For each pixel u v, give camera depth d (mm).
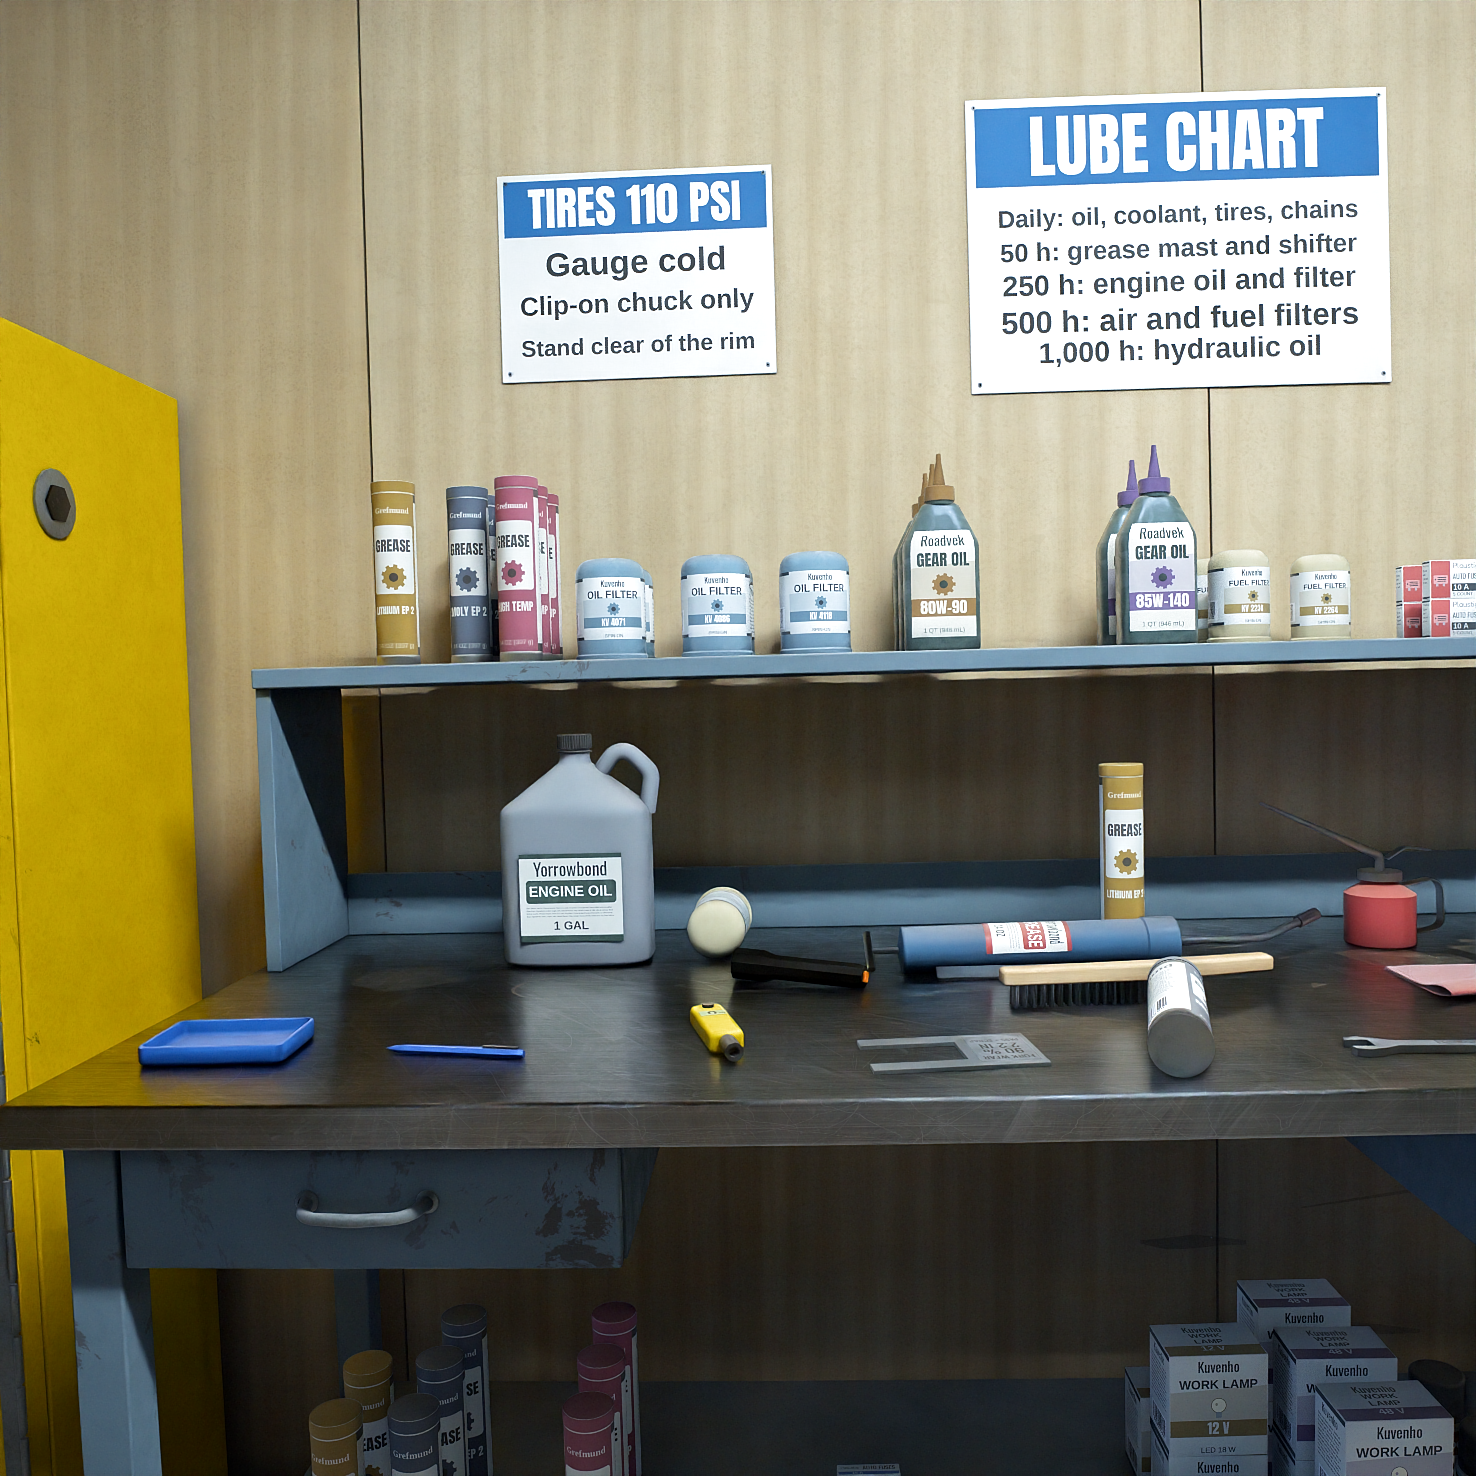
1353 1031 1172
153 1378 1163
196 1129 1044
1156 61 1744
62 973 1470
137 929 1643
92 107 1805
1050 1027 1219
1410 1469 1238
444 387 1801
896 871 1760
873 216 1768
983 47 1752
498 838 1824
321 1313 1863
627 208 1777
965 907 1758
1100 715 1783
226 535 1822
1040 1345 1822
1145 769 1783
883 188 1765
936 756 1794
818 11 1759
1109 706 1782
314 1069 1141
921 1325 1828
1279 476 1761
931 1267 1824
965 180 1761
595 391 1793
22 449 1416
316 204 1798
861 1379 1834
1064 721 1785
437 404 1802
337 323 1804
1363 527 1759
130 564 1648
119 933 1599
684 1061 1140
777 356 1781
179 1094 1075
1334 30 1733
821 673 1510
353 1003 1388
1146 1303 1813
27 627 1419
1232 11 1738
